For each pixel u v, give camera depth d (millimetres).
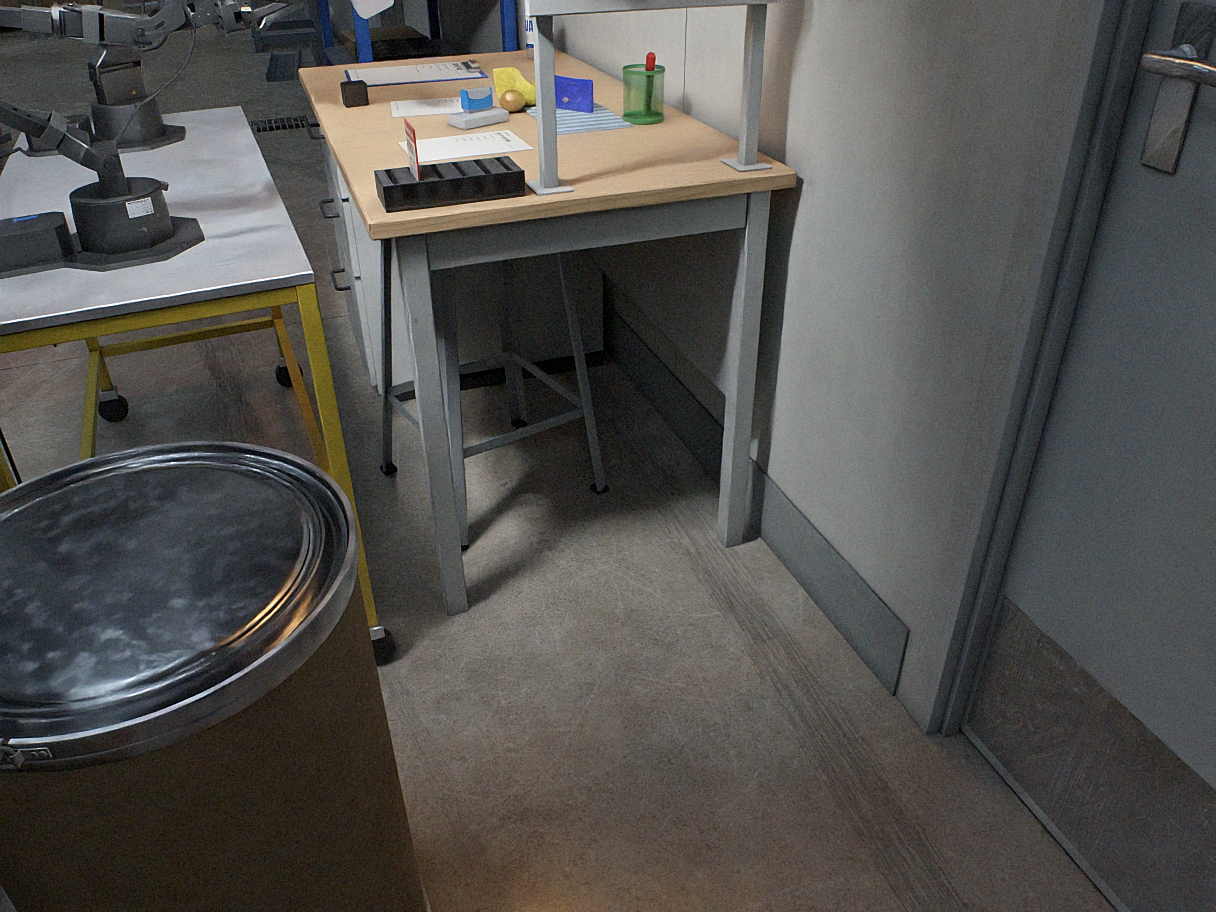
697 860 1311
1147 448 1047
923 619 1445
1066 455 1167
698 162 1563
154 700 715
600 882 1284
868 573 1574
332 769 867
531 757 1468
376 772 960
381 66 2355
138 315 1191
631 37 2080
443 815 1378
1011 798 1388
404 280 1392
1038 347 1135
